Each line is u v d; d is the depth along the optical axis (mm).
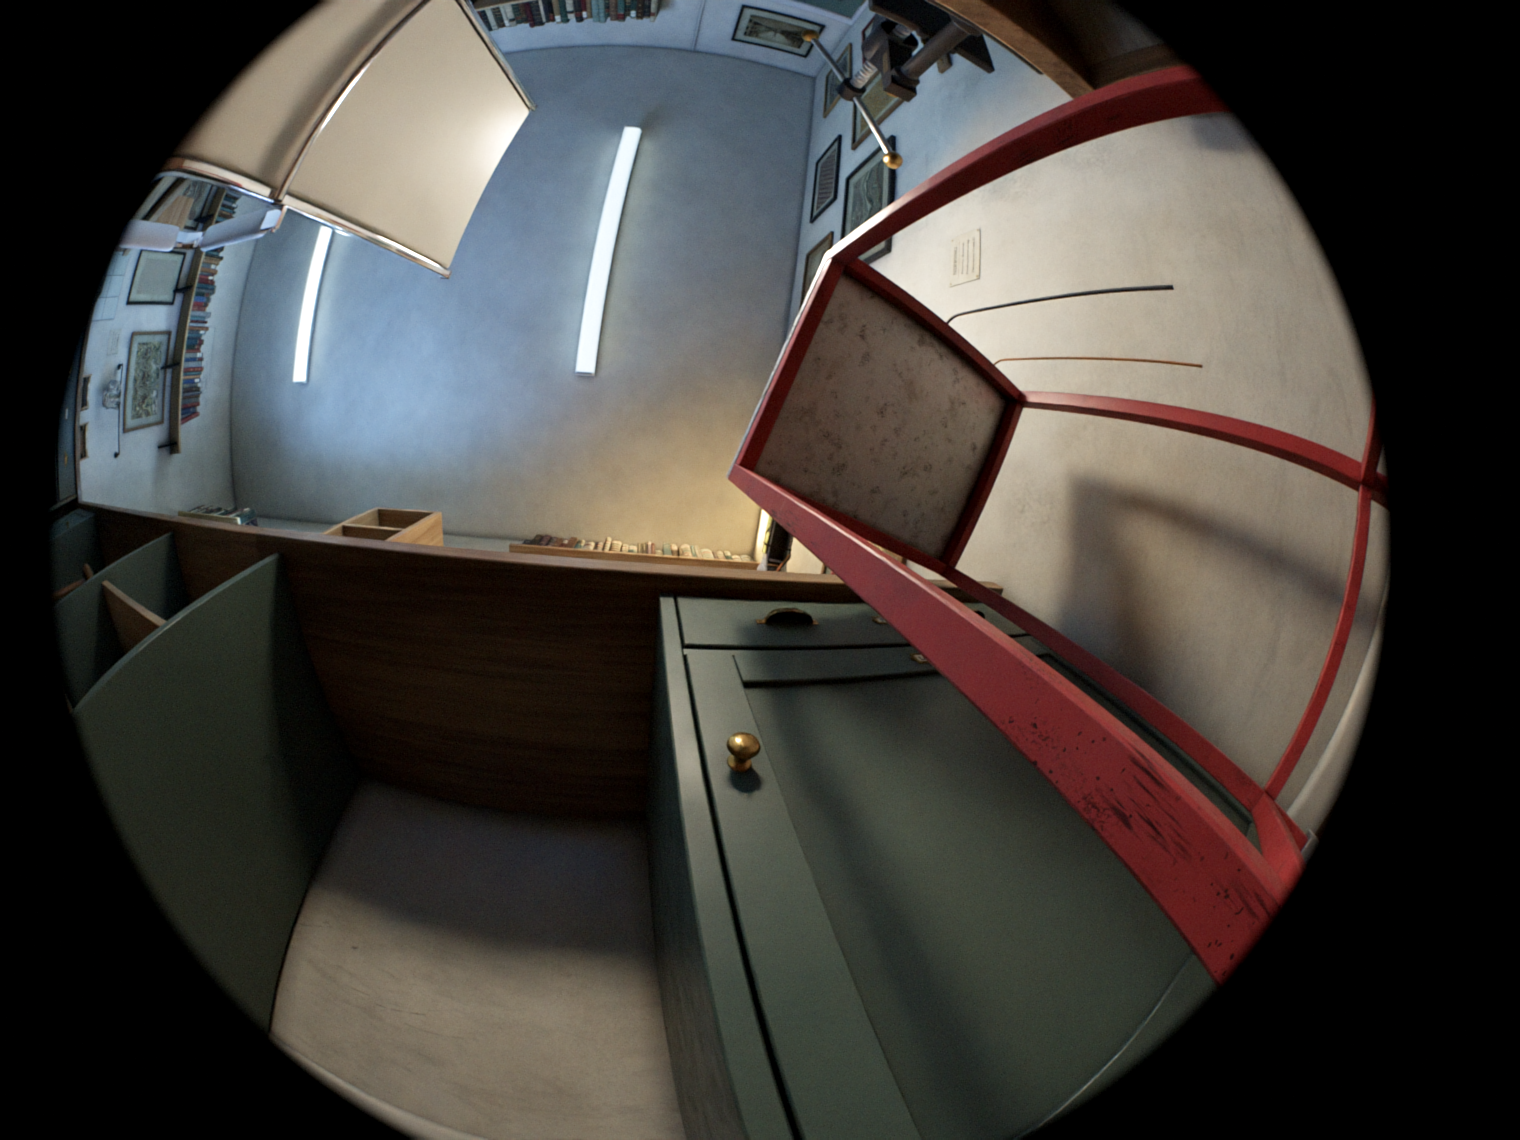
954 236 827
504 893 515
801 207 2022
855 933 158
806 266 1950
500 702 608
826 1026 95
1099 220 373
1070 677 453
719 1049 86
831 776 295
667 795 329
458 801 690
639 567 593
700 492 2531
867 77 519
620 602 587
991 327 762
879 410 576
